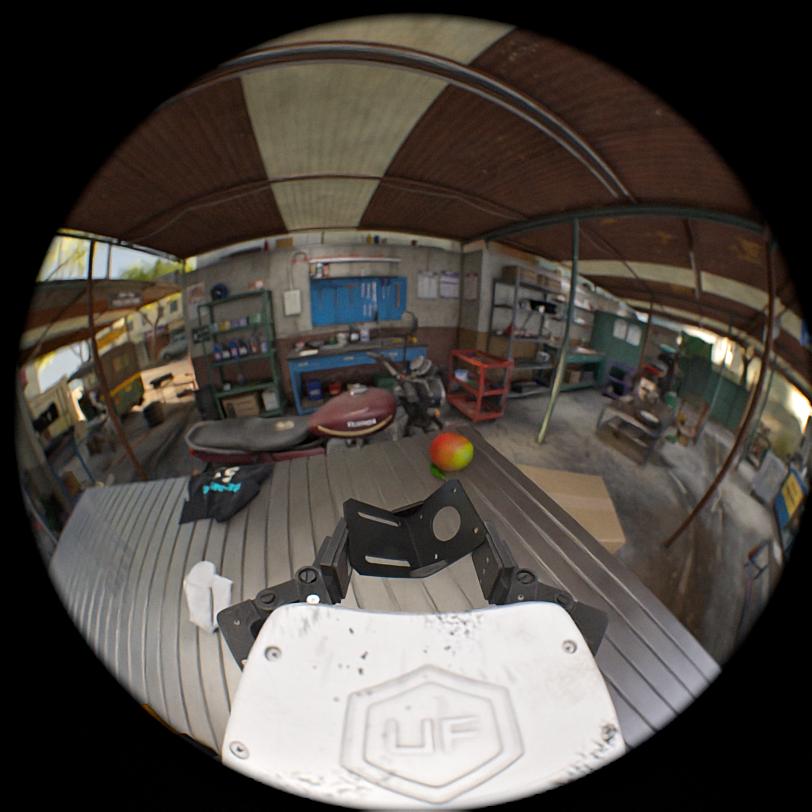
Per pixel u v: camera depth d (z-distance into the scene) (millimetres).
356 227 2190
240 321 2020
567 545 388
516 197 1310
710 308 1281
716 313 1354
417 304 3042
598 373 4016
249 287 1883
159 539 274
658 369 1896
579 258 2483
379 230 2457
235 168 557
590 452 2132
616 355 3631
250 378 2581
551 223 1530
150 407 2087
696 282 956
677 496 1263
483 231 2355
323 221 1923
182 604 176
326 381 3053
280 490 532
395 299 2881
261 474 550
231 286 1957
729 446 1702
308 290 2417
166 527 317
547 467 1959
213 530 369
